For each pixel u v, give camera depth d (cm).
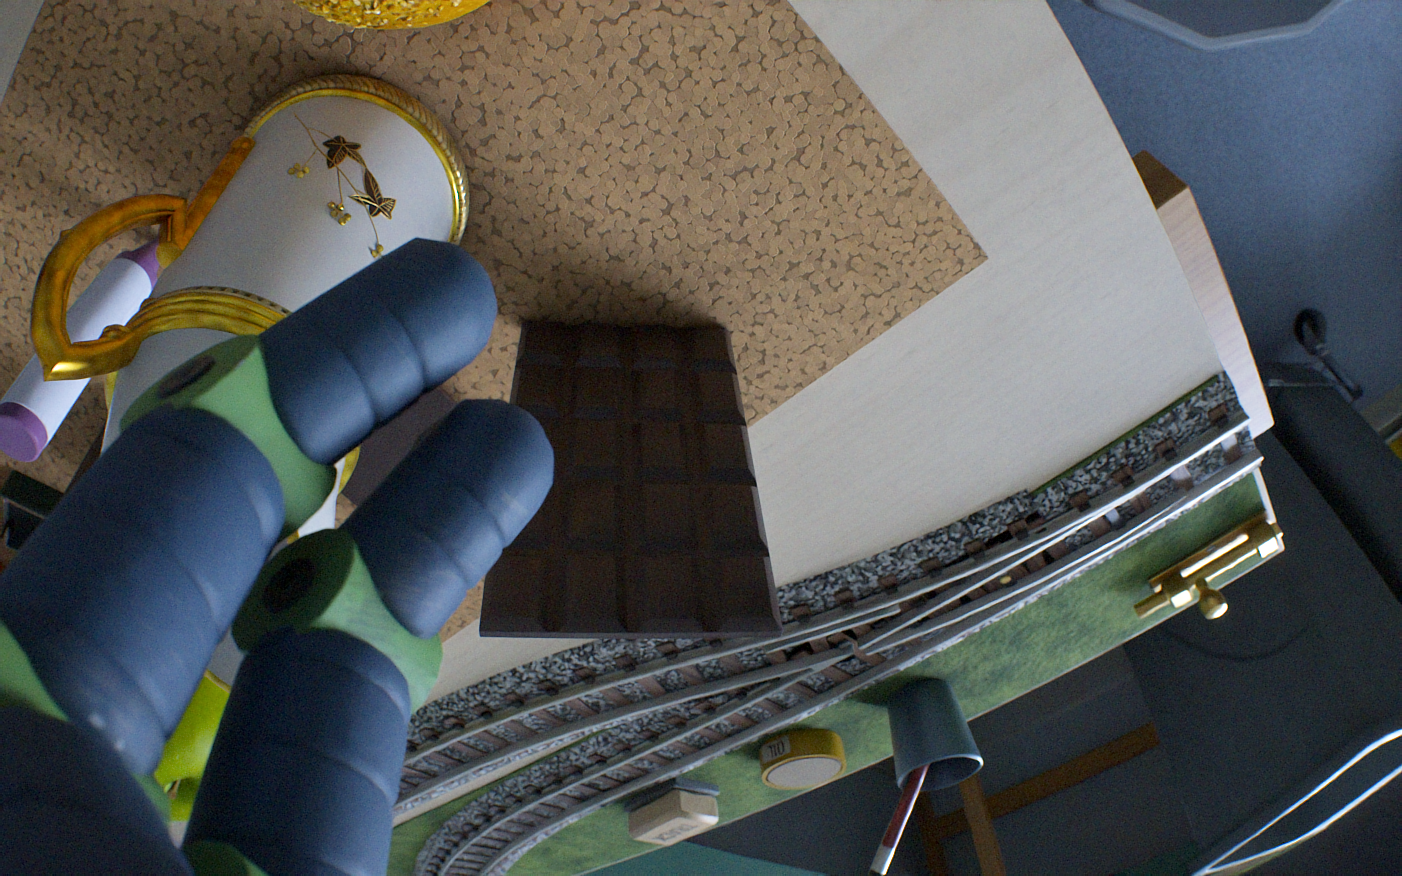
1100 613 43.0
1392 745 89.9
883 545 36.1
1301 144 111.9
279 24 17.9
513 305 25.2
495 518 7.3
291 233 14.8
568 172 22.3
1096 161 23.4
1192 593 40.5
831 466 32.1
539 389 23.0
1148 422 32.1
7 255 20.7
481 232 23.3
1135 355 29.5
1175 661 116.5
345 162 17.0
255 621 6.0
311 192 15.8
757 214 23.9
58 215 20.2
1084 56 101.3
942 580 36.7
